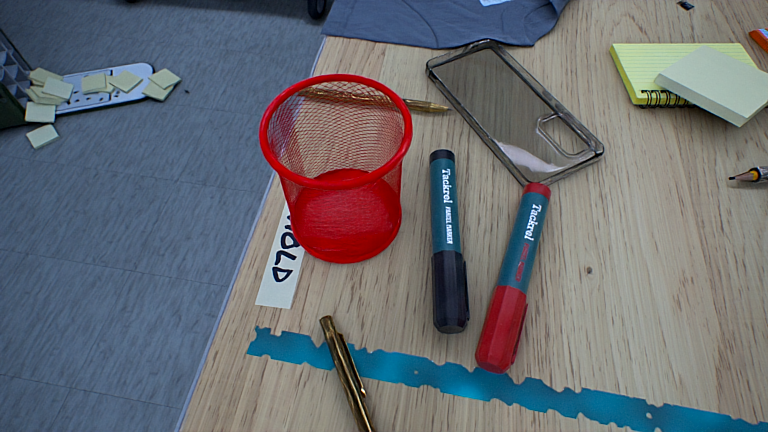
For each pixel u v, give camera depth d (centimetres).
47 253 130.6
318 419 27.9
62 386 111.1
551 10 50.0
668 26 48.8
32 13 190.9
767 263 33.7
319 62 45.5
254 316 31.4
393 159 26.3
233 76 170.5
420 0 50.6
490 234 35.0
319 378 29.2
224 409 28.2
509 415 28.1
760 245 34.5
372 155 35.4
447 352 30.1
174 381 111.8
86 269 127.9
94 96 162.2
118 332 118.3
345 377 28.4
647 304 32.0
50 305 122.2
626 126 41.0
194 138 154.0
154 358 114.8
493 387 28.9
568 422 27.9
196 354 115.4
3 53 150.4
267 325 31.1
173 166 147.6
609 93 43.3
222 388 28.9
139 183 143.9
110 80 165.1
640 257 33.9
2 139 153.6
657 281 32.9
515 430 27.6
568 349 30.3
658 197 36.8
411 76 44.4
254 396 28.6
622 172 38.2
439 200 34.3
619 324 31.2
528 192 35.0
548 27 47.9
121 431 105.8
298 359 29.8
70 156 149.7
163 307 122.0
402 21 48.7
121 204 139.7
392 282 32.8
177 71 171.9
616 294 32.4
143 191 142.3
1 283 125.6
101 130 155.9
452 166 36.3
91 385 111.3
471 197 36.8
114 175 145.6
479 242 34.6
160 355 115.2
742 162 38.8
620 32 48.2
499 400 28.5
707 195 37.0
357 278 33.0
